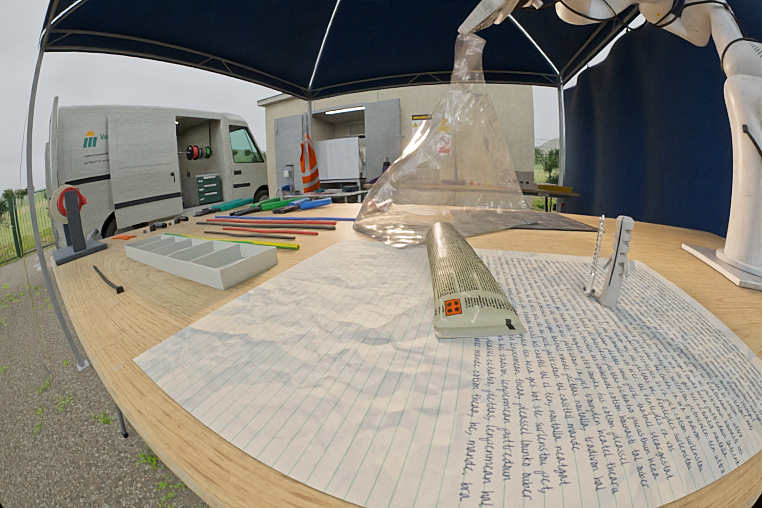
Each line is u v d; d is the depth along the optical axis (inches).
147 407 3.04
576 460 2.20
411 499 2.22
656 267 8.23
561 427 2.84
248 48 68.58
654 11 7.50
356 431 3.32
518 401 3.57
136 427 2.58
